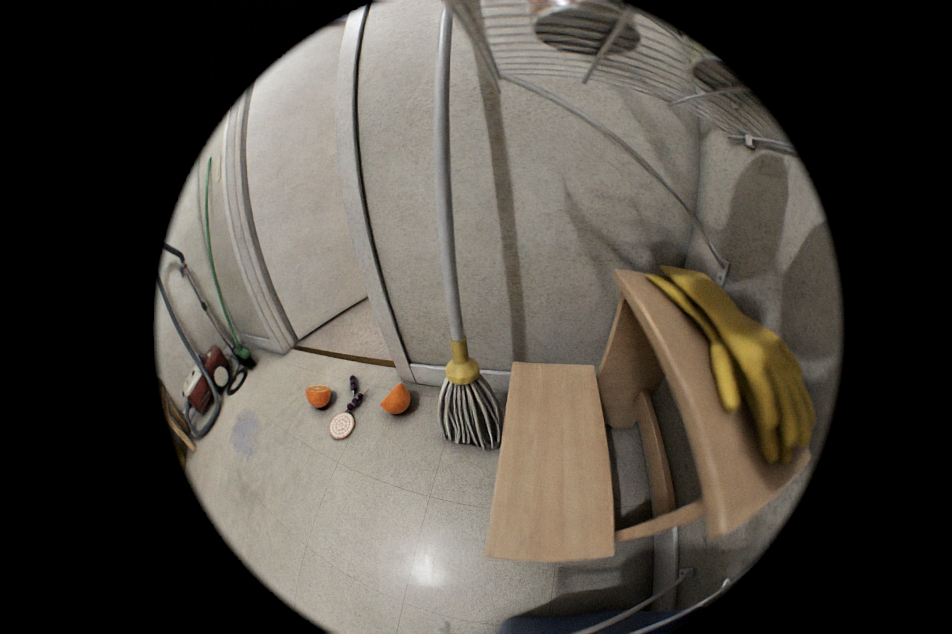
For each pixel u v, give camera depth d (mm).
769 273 147
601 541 198
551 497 266
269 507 273
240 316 780
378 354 852
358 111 266
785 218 88
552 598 222
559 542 208
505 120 290
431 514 401
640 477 430
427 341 624
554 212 386
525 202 382
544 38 83
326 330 1007
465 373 428
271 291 738
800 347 89
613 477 448
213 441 323
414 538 345
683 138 228
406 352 665
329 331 998
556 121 279
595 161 313
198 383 379
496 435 545
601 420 363
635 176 311
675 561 175
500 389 683
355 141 307
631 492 404
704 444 106
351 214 407
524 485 286
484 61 109
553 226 402
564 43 87
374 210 414
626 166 304
